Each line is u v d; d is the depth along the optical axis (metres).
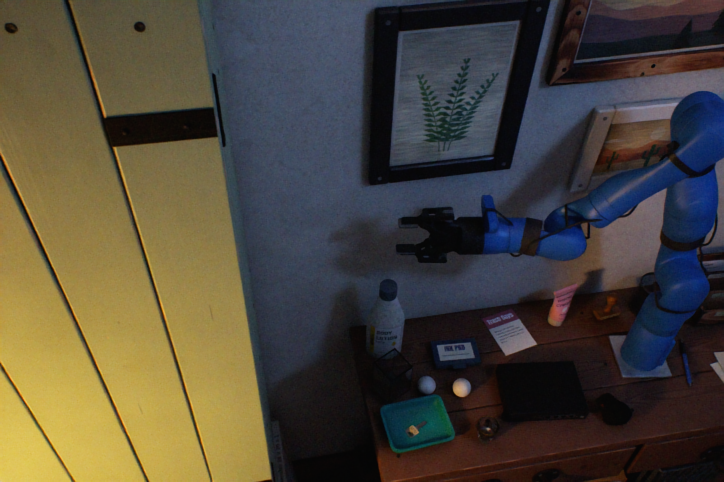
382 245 1.577
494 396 1.656
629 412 1.590
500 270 1.730
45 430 0.974
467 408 1.634
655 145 1.499
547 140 1.439
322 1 1.121
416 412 1.617
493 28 1.209
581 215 1.384
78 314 0.815
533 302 1.848
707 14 1.277
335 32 1.166
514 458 1.552
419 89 1.272
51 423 0.965
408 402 1.614
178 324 0.863
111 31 0.573
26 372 0.873
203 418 1.032
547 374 1.656
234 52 1.157
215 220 0.748
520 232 1.364
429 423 1.599
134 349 0.883
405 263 1.639
